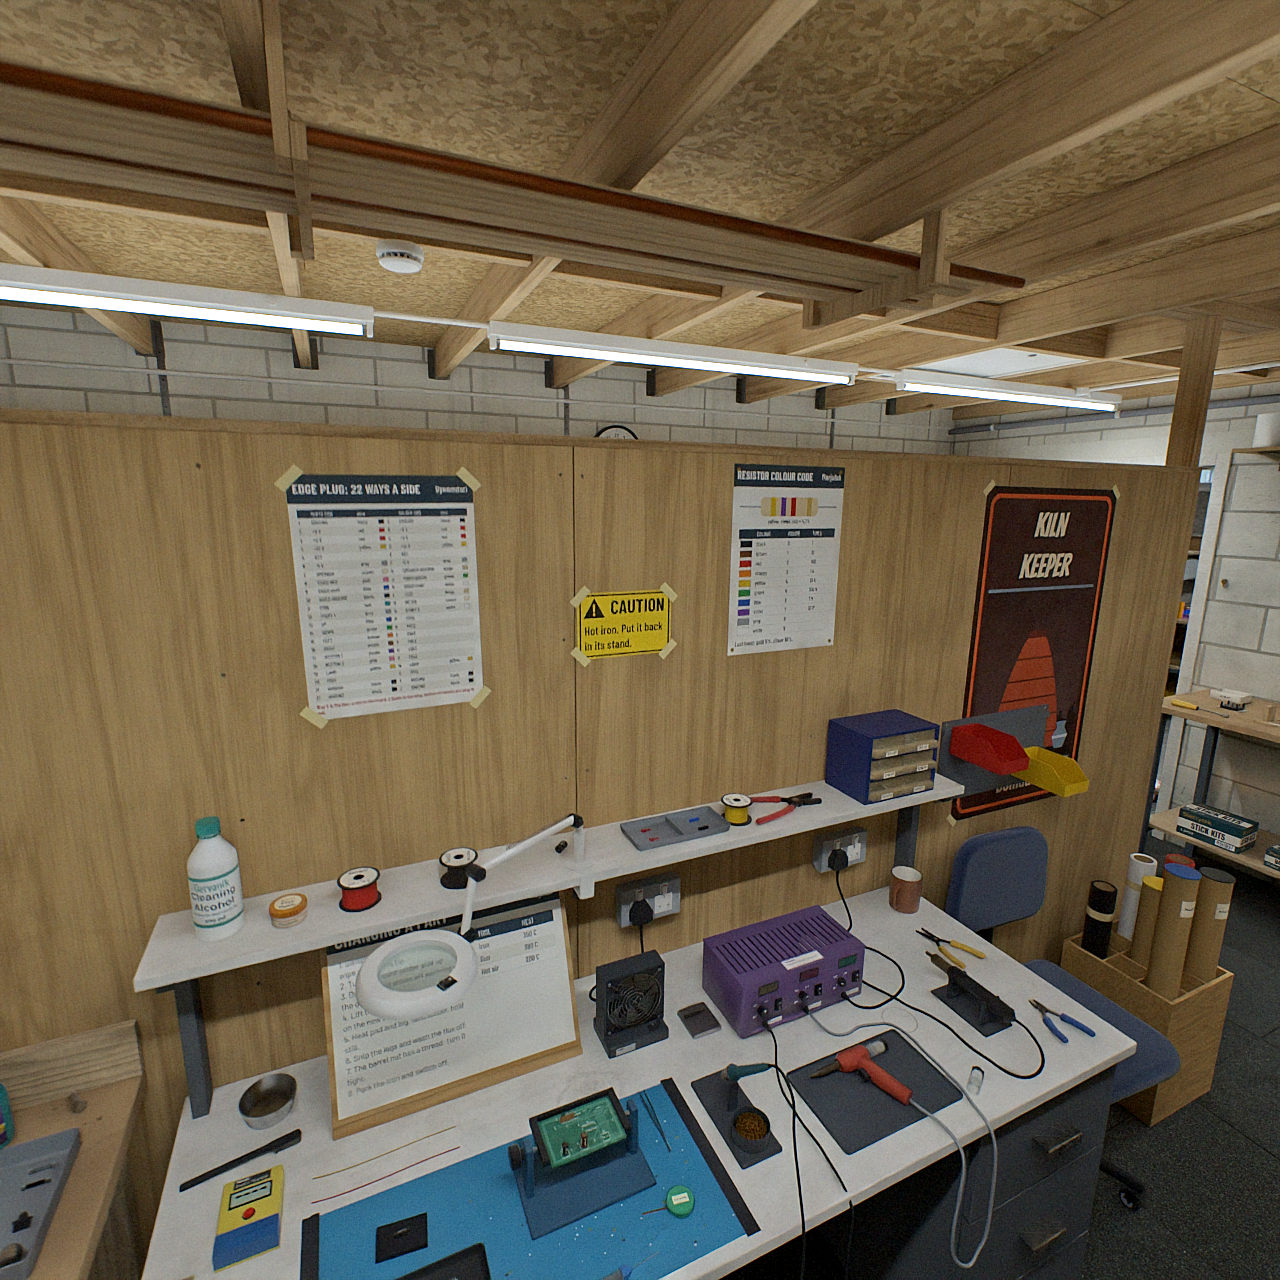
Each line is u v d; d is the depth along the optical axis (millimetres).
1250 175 1308
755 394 3850
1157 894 2051
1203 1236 1704
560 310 2580
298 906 1097
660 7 983
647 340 2400
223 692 1100
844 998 1408
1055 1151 1247
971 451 4645
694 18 931
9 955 1044
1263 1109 2063
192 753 1098
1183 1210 1766
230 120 882
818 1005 1393
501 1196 1024
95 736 1039
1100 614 2042
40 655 992
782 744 1614
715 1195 1029
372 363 3158
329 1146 1102
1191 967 2064
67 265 1868
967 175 1216
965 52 1075
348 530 1133
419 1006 932
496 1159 1081
